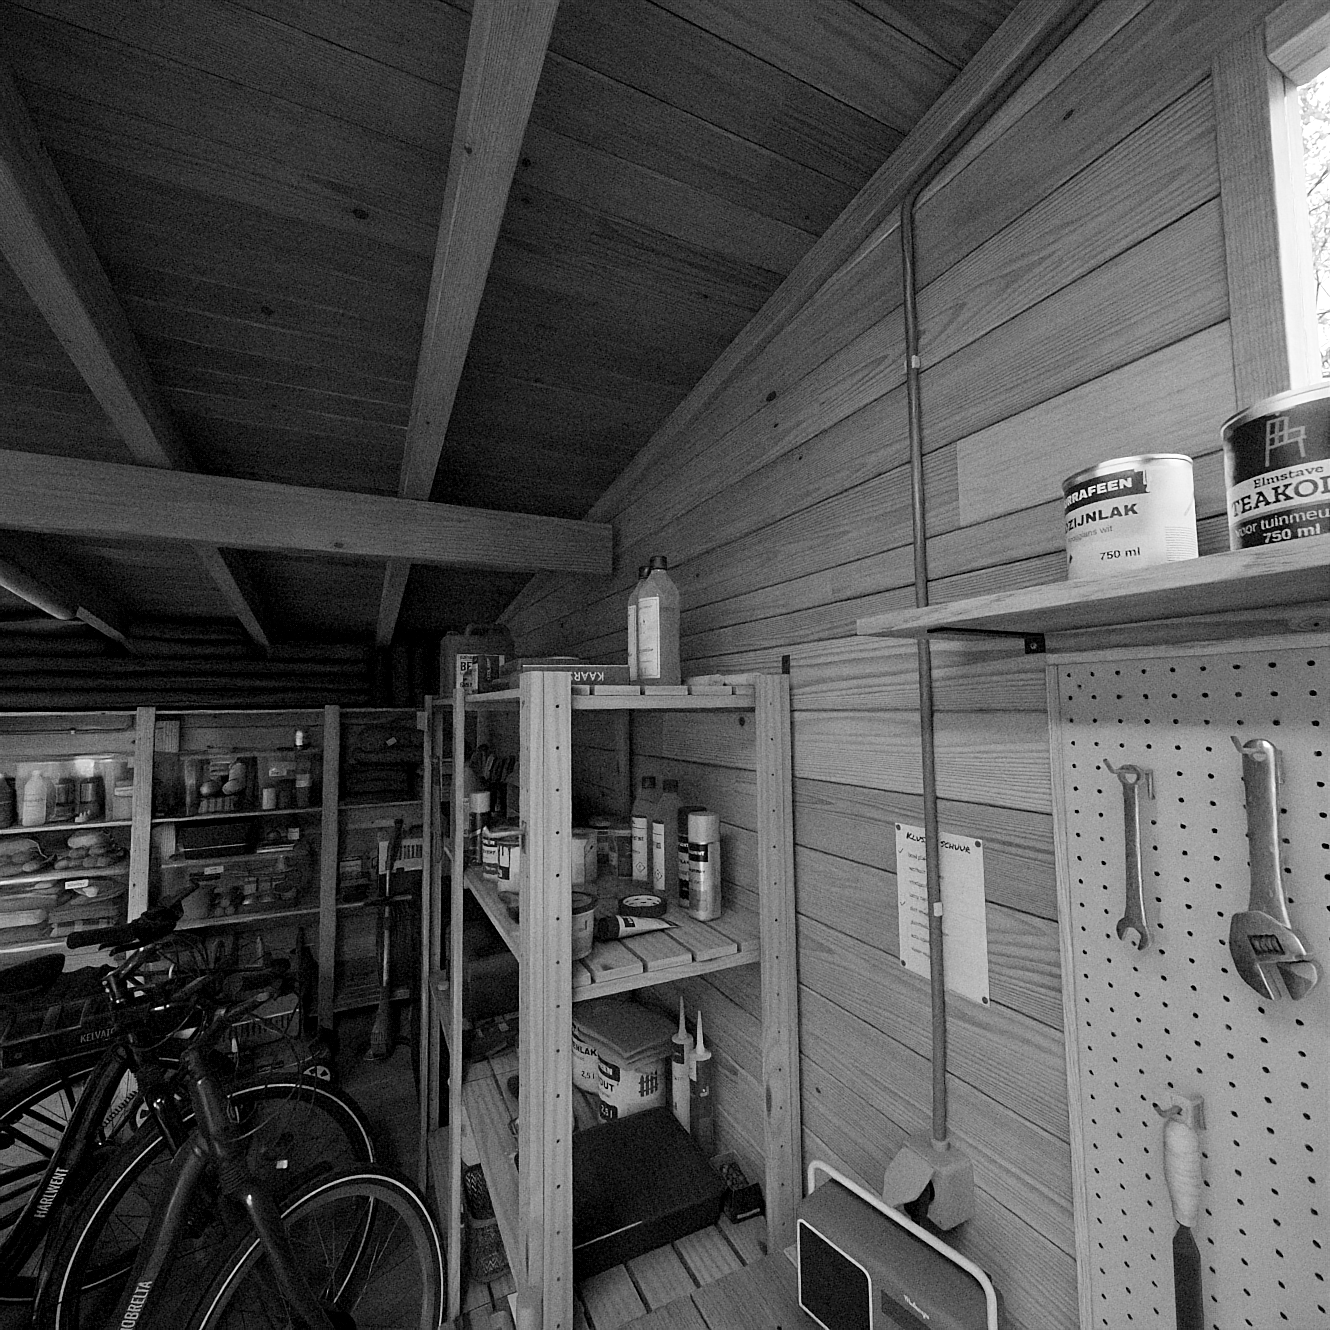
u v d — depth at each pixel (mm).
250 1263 1320
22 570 2026
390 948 3362
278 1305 1376
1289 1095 538
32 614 2931
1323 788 523
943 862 882
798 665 1181
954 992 865
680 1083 1386
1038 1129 759
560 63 809
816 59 823
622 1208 1166
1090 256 721
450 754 3592
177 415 1494
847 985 1050
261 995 1290
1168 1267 615
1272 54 572
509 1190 1253
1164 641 648
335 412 1521
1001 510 815
